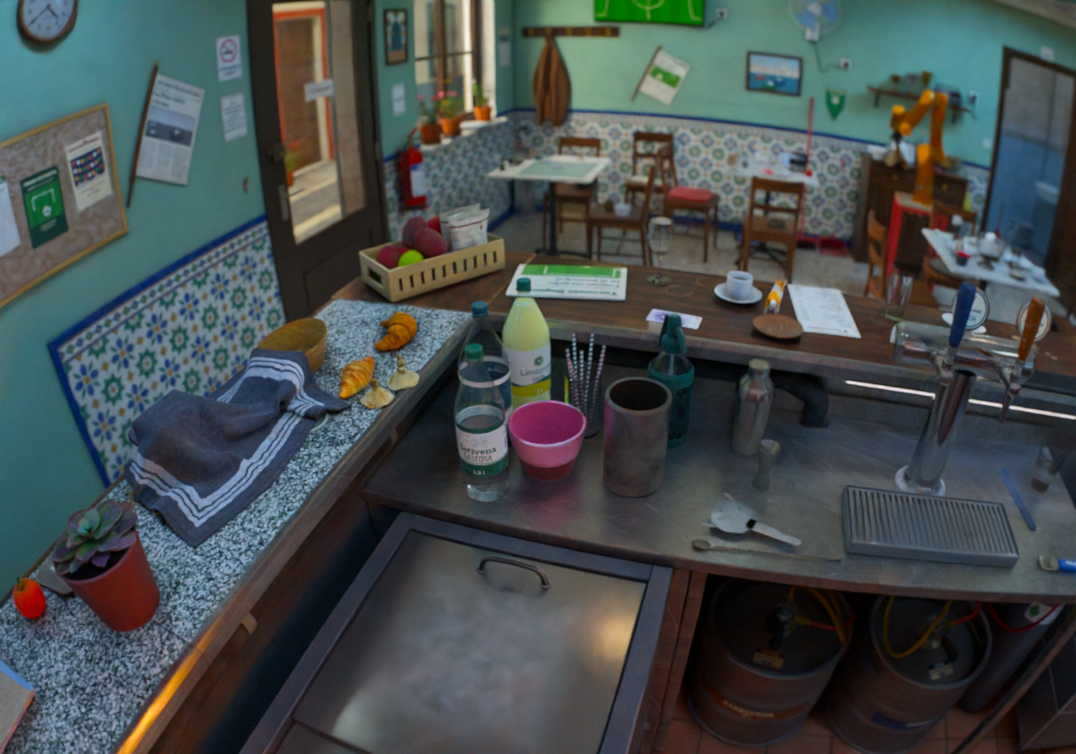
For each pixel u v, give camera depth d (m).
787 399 1.465
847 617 1.460
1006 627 1.344
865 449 1.337
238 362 2.594
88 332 1.724
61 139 1.417
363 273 1.631
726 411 1.476
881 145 4.588
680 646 1.246
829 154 4.780
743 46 4.530
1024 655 1.323
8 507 1.383
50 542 1.569
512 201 5.689
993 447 1.318
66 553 0.587
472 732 0.807
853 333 1.402
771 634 1.474
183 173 2.041
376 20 3.068
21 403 1.443
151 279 1.989
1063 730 1.163
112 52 1.517
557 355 1.521
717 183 5.199
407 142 3.544
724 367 1.418
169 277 2.096
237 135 2.300
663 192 4.564
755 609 1.568
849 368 1.290
